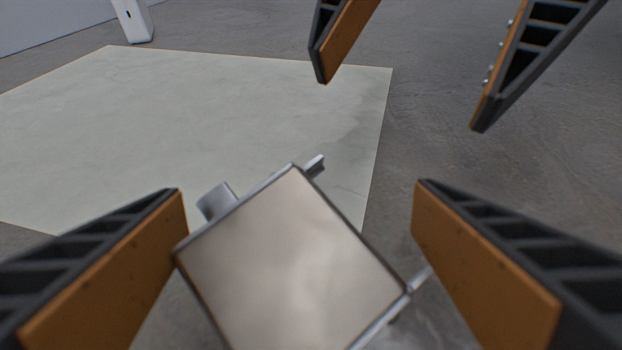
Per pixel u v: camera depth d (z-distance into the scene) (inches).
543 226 2.46
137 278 2.61
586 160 8.78
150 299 2.81
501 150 9.24
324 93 12.29
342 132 10.17
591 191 7.87
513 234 2.61
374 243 6.86
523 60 3.72
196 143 9.93
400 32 17.73
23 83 13.85
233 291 2.95
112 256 2.28
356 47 16.10
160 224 3.05
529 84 4.05
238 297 2.93
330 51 4.59
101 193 8.30
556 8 3.74
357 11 4.88
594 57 14.27
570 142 9.44
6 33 16.32
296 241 3.13
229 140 10.01
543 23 3.65
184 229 3.65
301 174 3.47
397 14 20.54
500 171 8.53
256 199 3.36
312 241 3.12
